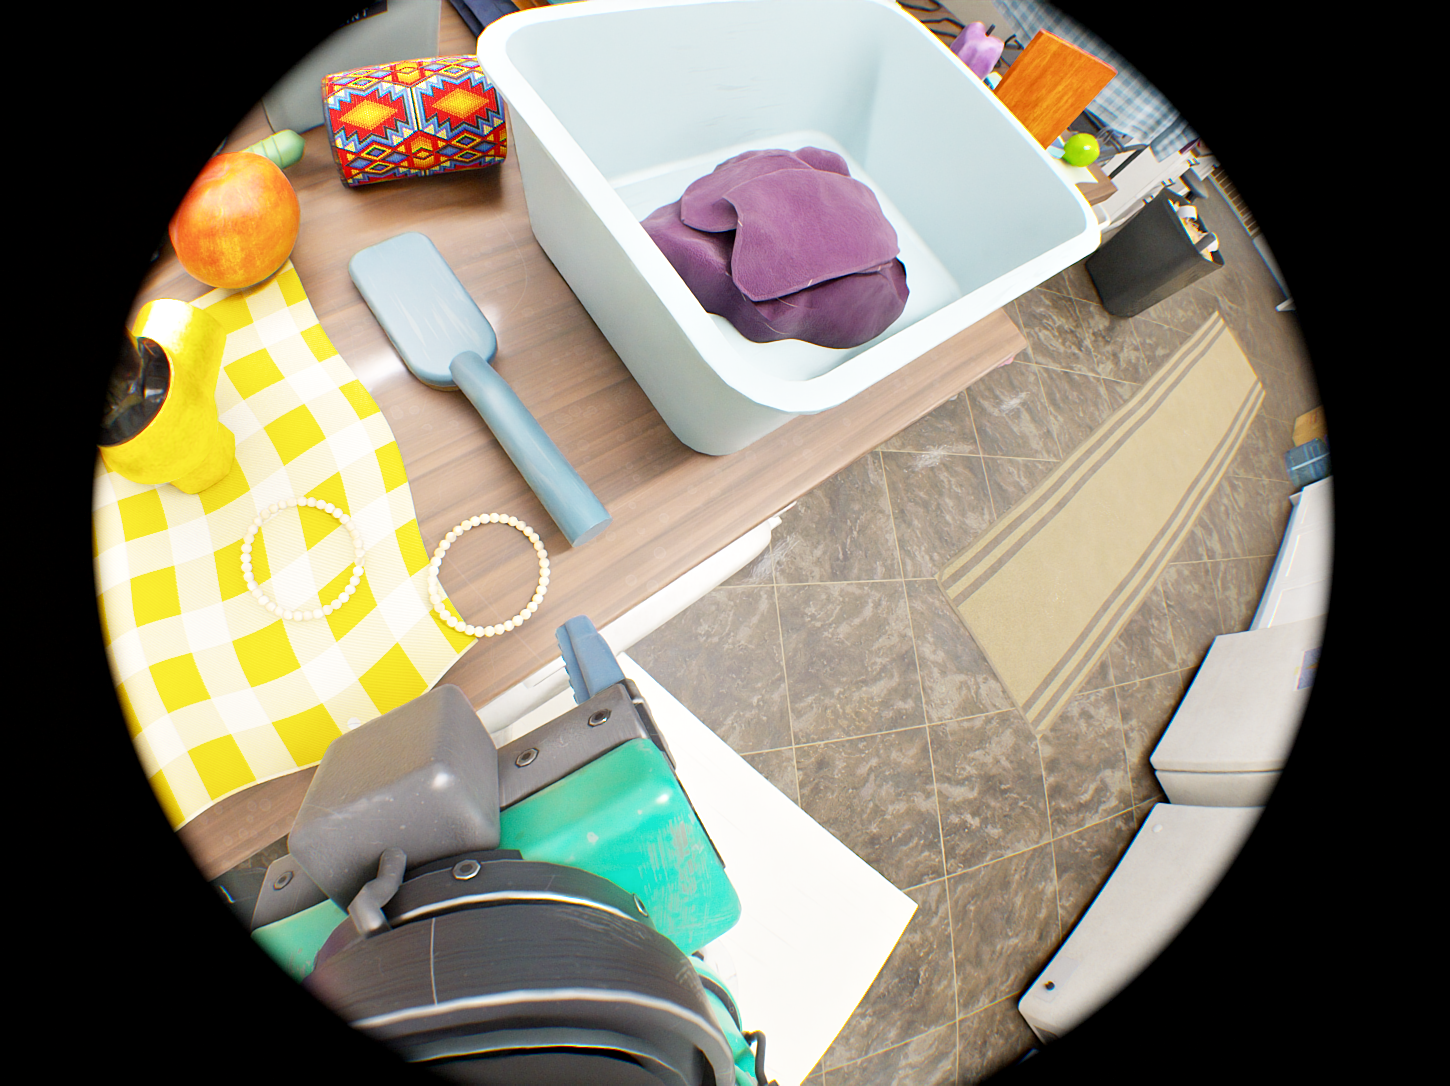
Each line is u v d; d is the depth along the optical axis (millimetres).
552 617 303
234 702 242
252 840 227
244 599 257
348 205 335
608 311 325
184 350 219
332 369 302
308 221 323
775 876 473
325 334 306
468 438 317
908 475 1679
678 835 77
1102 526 1888
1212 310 2771
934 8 864
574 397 344
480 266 351
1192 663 1864
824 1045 438
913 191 462
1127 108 768
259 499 272
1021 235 414
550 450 285
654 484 344
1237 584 2099
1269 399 2744
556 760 90
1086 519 1870
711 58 352
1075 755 1580
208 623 248
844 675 1427
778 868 476
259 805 233
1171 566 1968
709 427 307
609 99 334
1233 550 2154
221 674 243
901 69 412
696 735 489
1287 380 2978
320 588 270
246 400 283
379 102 286
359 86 279
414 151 315
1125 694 1711
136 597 236
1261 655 1603
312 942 64
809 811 1299
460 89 304
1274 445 2599
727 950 405
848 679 1427
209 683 240
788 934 461
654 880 77
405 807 66
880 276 376
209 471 255
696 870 79
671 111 374
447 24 409
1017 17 815
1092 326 2246
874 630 1491
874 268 361
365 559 281
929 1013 1229
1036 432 1919
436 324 310
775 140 466
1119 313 2302
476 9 384
